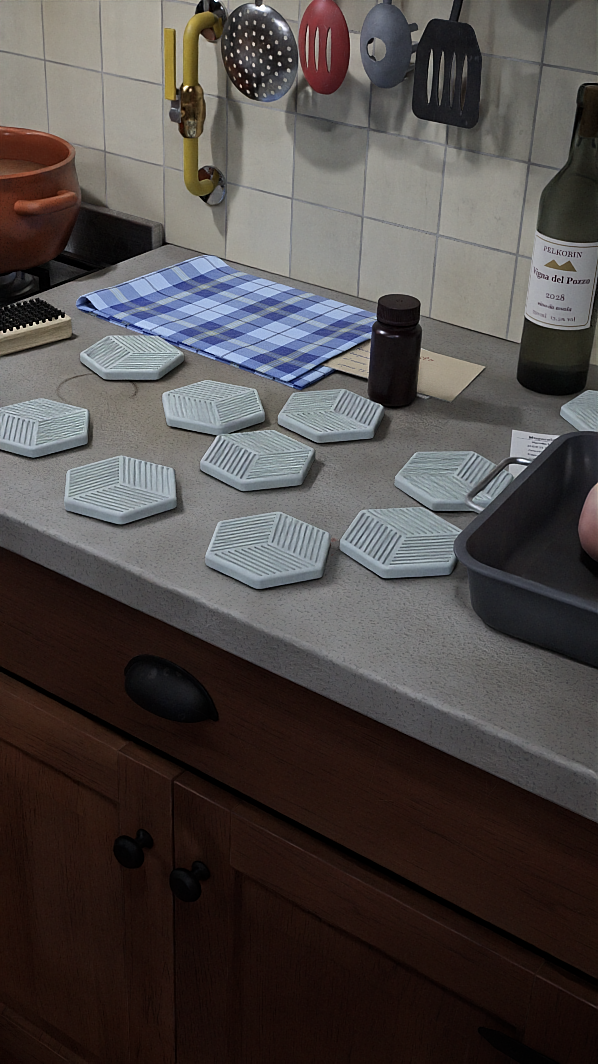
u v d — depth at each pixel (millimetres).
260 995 1261
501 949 1045
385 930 1108
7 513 1132
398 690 945
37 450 1210
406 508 1138
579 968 994
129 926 1342
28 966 1505
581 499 1170
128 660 1164
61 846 1358
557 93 1347
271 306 1545
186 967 1310
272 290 1588
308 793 1094
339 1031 1206
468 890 1030
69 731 1263
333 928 1161
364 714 975
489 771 925
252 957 1248
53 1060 1562
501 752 911
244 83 1476
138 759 1220
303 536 1091
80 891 1372
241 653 1026
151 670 1131
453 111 1338
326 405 1308
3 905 1481
